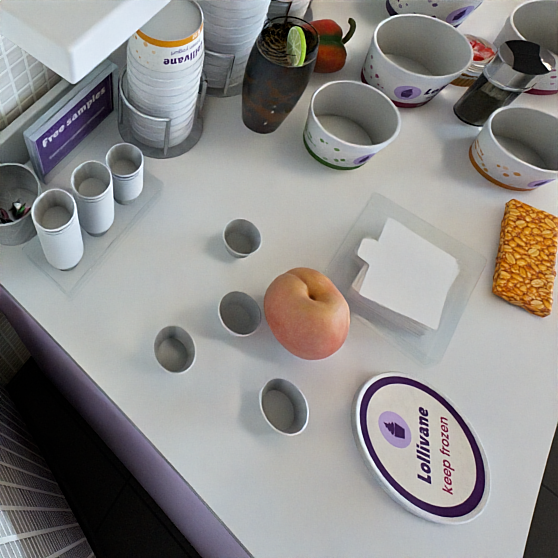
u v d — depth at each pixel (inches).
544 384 20.76
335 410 20.22
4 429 31.09
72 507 41.88
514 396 20.52
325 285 20.25
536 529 46.30
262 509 18.64
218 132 27.71
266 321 22.04
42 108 25.27
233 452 19.52
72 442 49.64
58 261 21.70
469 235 24.09
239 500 18.77
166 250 23.94
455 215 24.65
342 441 19.68
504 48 24.75
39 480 33.29
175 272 23.33
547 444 19.73
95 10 8.91
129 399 20.53
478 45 28.35
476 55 27.82
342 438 19.73
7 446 28.55
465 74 28.14
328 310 19.39
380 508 18.66
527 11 29.08
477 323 21.95
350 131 27.26
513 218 23.95
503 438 19.79
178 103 24.11
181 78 22.67
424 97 27.37
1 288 24.74
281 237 24.16
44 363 39.73
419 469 18.84
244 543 18.18
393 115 25.17
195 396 20.53
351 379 20.79
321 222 24.55
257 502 18.74
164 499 35.41
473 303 22.39
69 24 8.73
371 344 21.50
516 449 19.63
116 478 48.05
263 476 19.13
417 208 24.88
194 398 20.49
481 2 29.65
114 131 27.96
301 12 30.92
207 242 24.11
